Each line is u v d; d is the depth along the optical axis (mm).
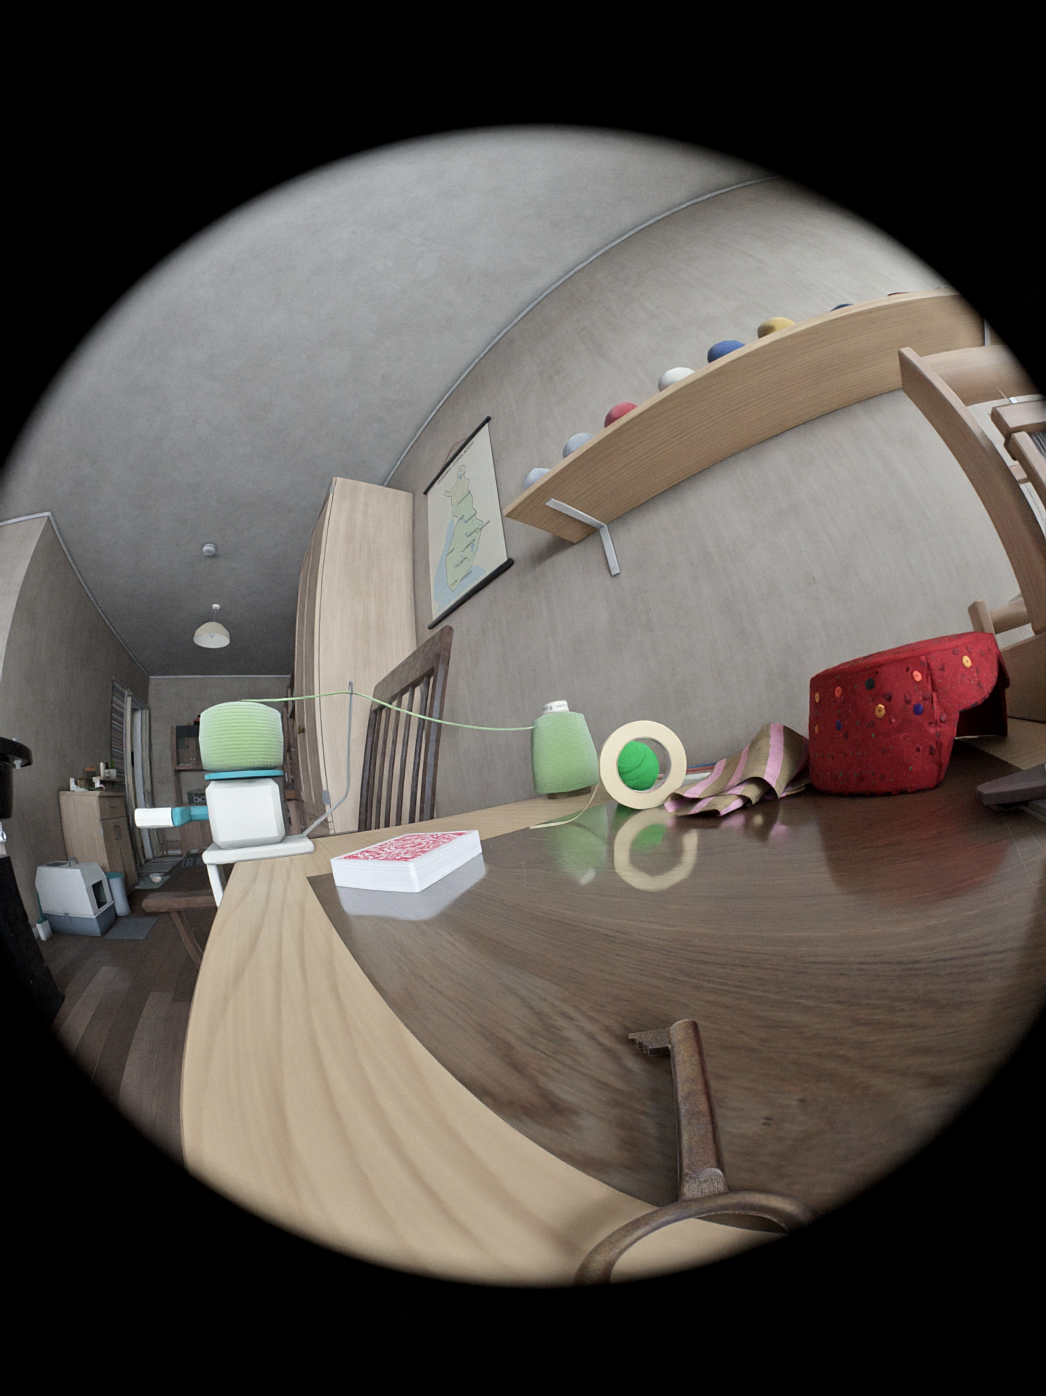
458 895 159
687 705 596
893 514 307
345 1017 60
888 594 338
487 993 75
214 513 1475
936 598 280
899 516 300
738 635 524
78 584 1068
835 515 379
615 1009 62
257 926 109
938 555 265
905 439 249
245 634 3169
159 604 2005
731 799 224
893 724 141
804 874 101
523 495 590
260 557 2103
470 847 233
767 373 292
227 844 232
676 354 514
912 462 255
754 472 464
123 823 1500
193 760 3328
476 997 73
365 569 1276
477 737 1061
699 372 322
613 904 125
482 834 325
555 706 556
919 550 288
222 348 535
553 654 828
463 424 1167
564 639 803
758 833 166
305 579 1498
